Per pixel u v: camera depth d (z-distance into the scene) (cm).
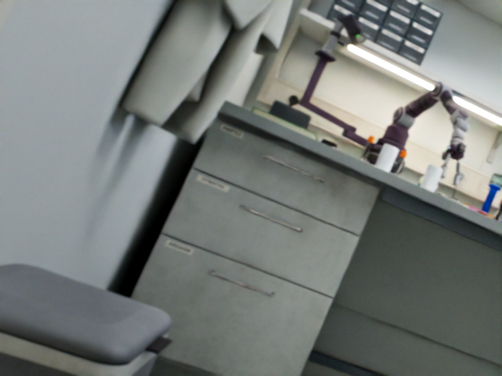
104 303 75.3
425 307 215.3
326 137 211.5
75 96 84.3
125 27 90.3
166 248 142.0
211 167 144.8
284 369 149.3
